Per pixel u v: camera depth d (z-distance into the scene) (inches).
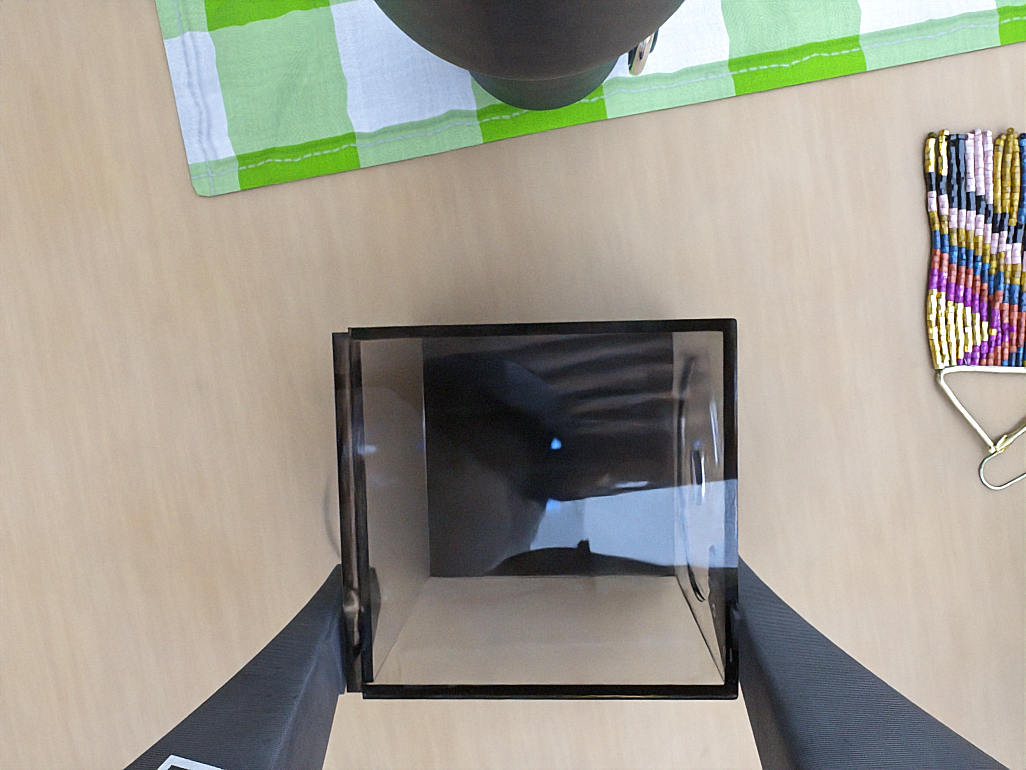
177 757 5.21
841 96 8.77
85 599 9.69
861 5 8.66
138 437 9.50
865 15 8.66
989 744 9.23
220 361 9.38
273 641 6.26
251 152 9.14
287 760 5.30
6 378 9.53
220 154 9.16
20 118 9.28
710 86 8.81
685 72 8.81
